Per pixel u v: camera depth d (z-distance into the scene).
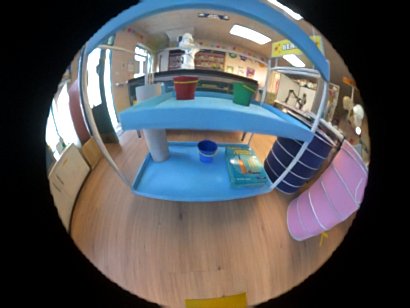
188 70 0.661
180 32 1.273
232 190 0.515
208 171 0.618
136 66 1.604
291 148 0.515
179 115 0.172
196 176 0.577
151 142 0.518
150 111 0.158
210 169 0.633
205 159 0.642
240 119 0.186
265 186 0.536
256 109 0.443
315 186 0.307
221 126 0.195
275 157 0.685
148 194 0.400
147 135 0.487
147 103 0.261
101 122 0.714
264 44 1.400
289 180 0.559
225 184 0.546
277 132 0.213
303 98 1.080
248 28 0.821
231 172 0.559
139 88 0.312
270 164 0.754
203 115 0.177
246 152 0.695
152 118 0.168
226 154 0.719
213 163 0.680
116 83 1.026
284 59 1.735
